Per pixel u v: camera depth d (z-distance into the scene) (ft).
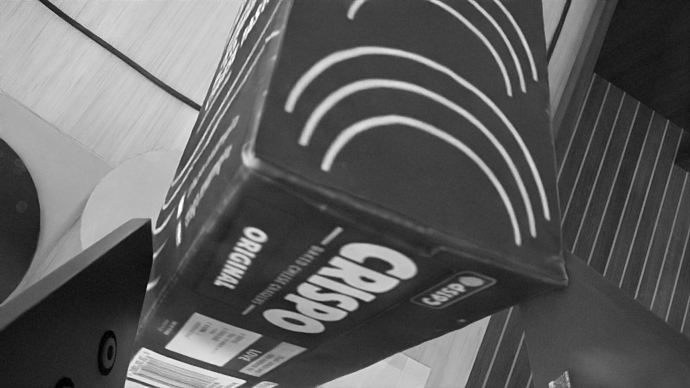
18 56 1.273
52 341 0.277
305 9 0.329
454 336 1.403
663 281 5.140
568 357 0.327
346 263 0.327
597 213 5.111
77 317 0.304
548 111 0.392
